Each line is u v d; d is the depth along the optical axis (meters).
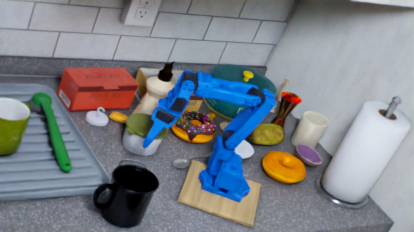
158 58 1.980
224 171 1.602
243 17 2.017
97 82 1.752
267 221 1.641
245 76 1.953
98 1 1.787
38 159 1.553
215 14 1.969
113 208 1.451
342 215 1.752
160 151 1.735
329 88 1.977
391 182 1.809
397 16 1.792
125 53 1.921
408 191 1.767
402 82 1.781
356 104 1.900
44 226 1.408
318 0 2.010
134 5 1.810
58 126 1.683
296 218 1.684
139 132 1.657
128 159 1.662
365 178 1.746
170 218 1.544
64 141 1.638
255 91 1.564
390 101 1.810
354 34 1.905
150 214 1.535
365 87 1.875
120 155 1.673
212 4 1.943
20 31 1.747
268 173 1.780
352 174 1.744
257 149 1.877
